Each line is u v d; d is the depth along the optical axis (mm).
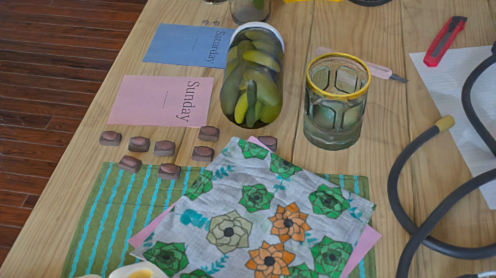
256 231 579
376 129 690
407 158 641
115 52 2083
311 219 588
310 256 556
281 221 588
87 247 574
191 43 834
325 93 600
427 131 665
